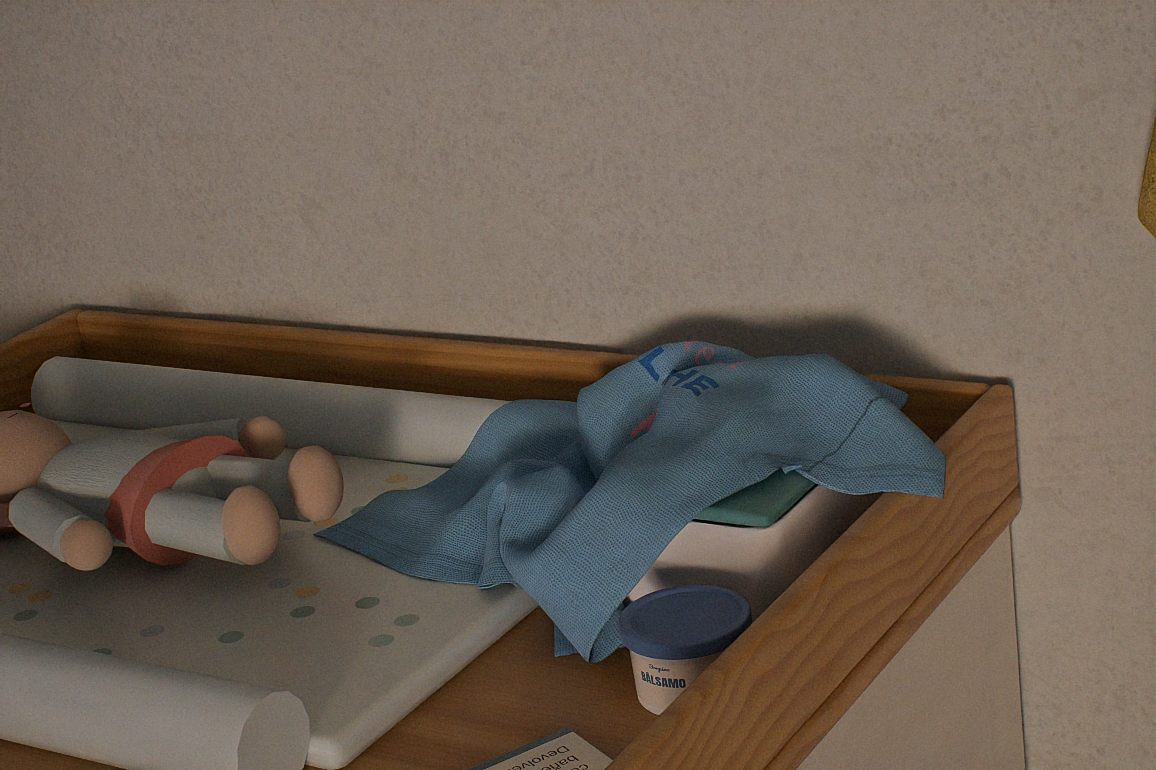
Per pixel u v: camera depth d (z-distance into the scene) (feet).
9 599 4.617
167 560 4.610
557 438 4.806
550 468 4.471
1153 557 4.580
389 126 5.268
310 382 5.306
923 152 4.510
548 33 4.909
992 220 4.484
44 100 5.895
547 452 4.809
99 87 5.760
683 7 4.691
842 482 4.144
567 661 4.146
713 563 4.101
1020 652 4.854
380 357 5.444
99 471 4.638
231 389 5.375
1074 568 4.695
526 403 4.921
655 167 4.890
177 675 3.866
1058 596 4.744
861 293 4.722
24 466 4.828
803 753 3.785
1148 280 4.347
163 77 5.618
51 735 3.953
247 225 5.658
